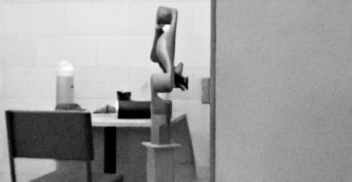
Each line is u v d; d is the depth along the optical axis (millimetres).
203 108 3577
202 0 3542
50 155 2619
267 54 1655
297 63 1645
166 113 2651
